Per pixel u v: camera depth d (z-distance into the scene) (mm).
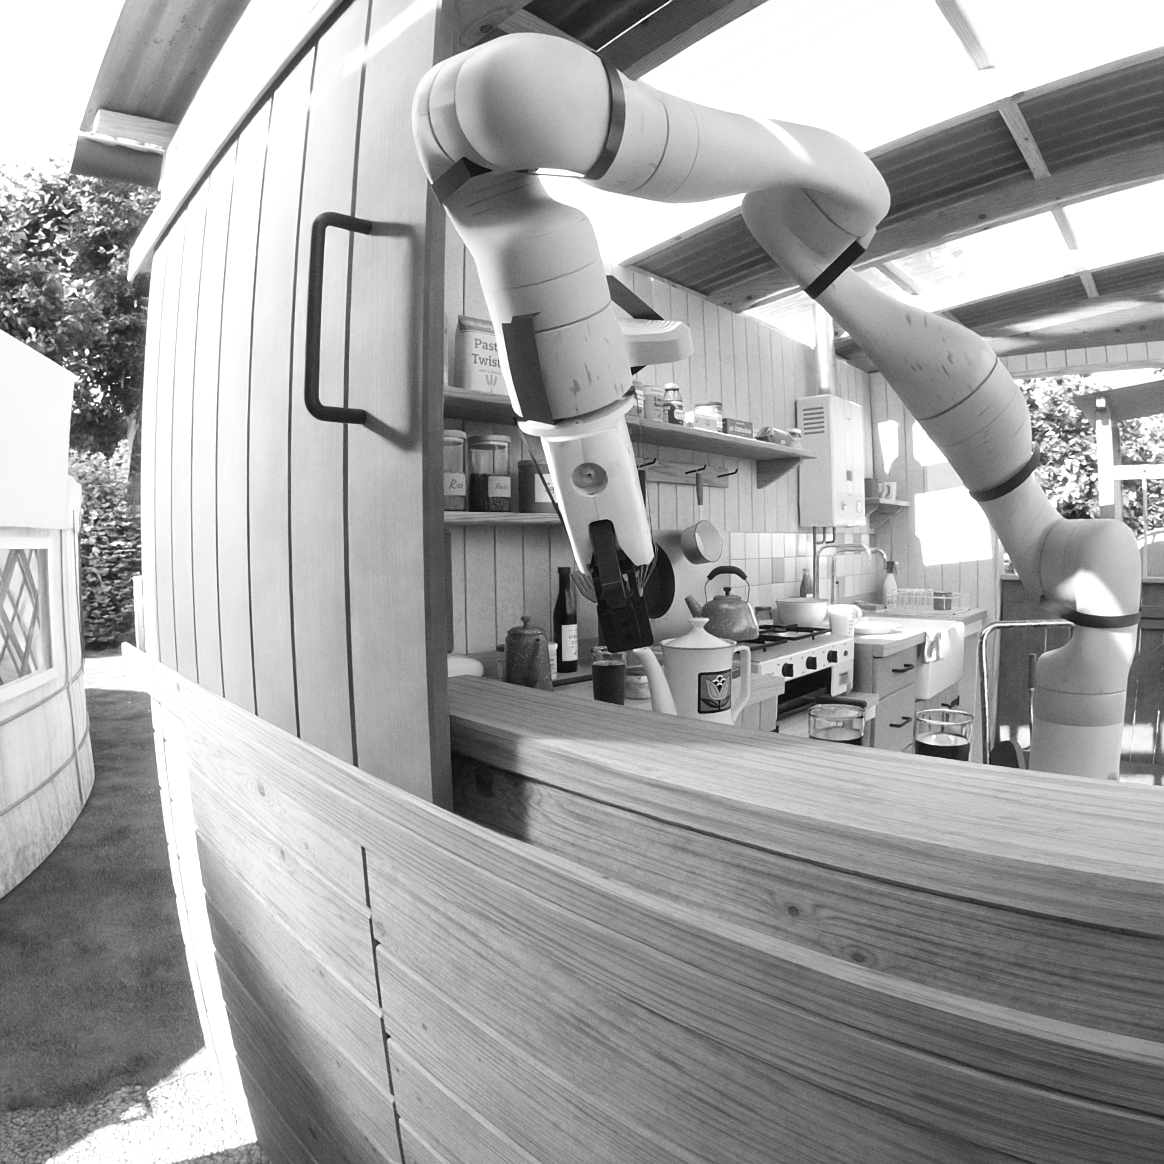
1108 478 3592
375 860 649
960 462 574
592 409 406
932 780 353
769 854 351
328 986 768
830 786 358
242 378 765
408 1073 644
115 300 11632
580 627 2078
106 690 5785
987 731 1645
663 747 449
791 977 280
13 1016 1417
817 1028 269
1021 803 306
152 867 2464
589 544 442
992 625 1701
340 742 605
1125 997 218
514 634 1530
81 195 11476
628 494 425
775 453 2505
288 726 691
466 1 583
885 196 497
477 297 1801
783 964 283
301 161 658
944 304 2652
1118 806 282
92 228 11856
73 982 1635
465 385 1626
